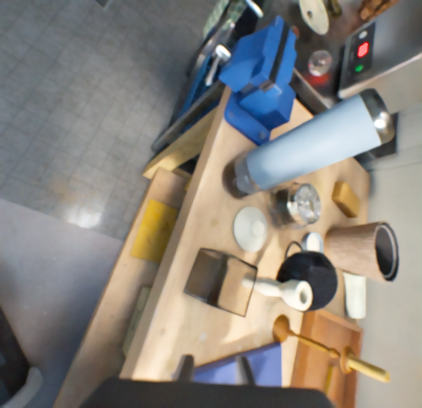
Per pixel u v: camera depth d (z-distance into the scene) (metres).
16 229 0.937
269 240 0.491
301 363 0.474
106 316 0.862
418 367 0.525
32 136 1.003
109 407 0.078
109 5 1.263
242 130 0.467
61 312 0.986
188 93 1.242
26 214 0.960
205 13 1.647
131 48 1.304
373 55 0.623
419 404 0.501
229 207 0.441
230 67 0.394
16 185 0.953
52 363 0.950
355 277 0.590
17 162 0.964
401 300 0.599
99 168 1.137
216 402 0.081
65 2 1.140
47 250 0.985
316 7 0.658
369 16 0.840
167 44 1.440
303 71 0.607
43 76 1.052
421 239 0.619
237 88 0.430
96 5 1.223
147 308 0.368
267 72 0.354
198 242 0.395
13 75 0.991
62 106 1.080
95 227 1.097
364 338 0.628
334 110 0.311
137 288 0.935
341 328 0.586
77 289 1.028
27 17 1.044
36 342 0.930
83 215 1.075
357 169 0.756
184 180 1.114
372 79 0.603
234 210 0.447
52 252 0.994
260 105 0.448
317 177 0.620
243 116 0.471
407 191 0.694
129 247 0.937
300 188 0.448
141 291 0.921
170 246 0.400
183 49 1.503
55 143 1.047
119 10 1.291
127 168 1.213
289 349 0.486
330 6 0.721
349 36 0.740
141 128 1.281
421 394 0.505
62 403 0.762
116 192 1.168
